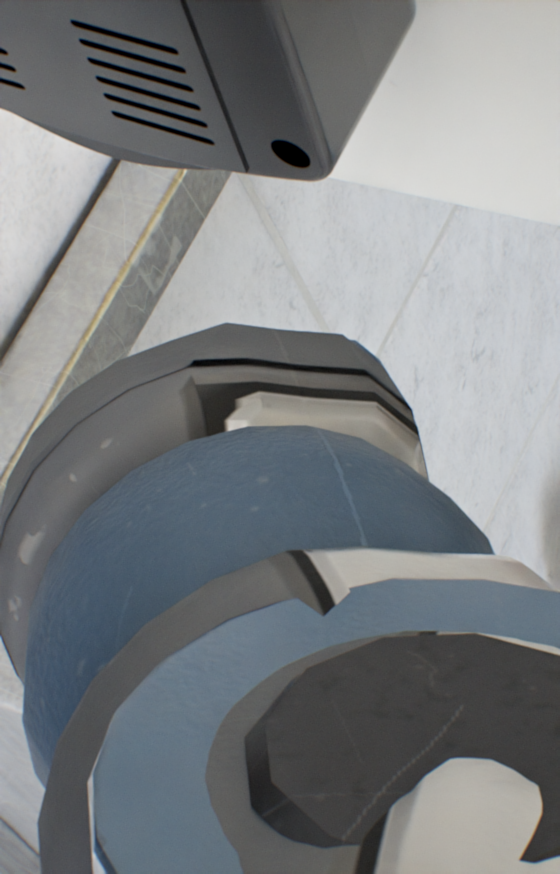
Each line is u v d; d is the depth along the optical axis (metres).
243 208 1.062
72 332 0.921
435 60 0.333
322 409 0.114
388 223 1.183
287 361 0.117
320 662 0.090
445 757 0.083
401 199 1.189
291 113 0.299
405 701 0.086
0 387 0.918
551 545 1.463
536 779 0.082
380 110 0.352
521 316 1.345
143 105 0.316
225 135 0.311
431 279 1.238
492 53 0.325
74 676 0.104
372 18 0.305
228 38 0.290
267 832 0.081
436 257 1.237
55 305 0.931
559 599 0.094
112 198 0.953
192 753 0.085
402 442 0.116
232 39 0.290
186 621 0.096
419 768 0.083
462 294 1.274
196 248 1.037
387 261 1.192
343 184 1.135
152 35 0.297
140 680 0.095
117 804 0.083
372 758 0.083
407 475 0.108
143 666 0.095
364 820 0.080
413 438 0.117
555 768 0.082
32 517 0.114
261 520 0.103
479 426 1.332
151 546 0.104
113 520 0.107
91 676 0.103
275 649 0.091
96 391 0.117
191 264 1.036
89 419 0.114
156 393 0.113
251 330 0.119
